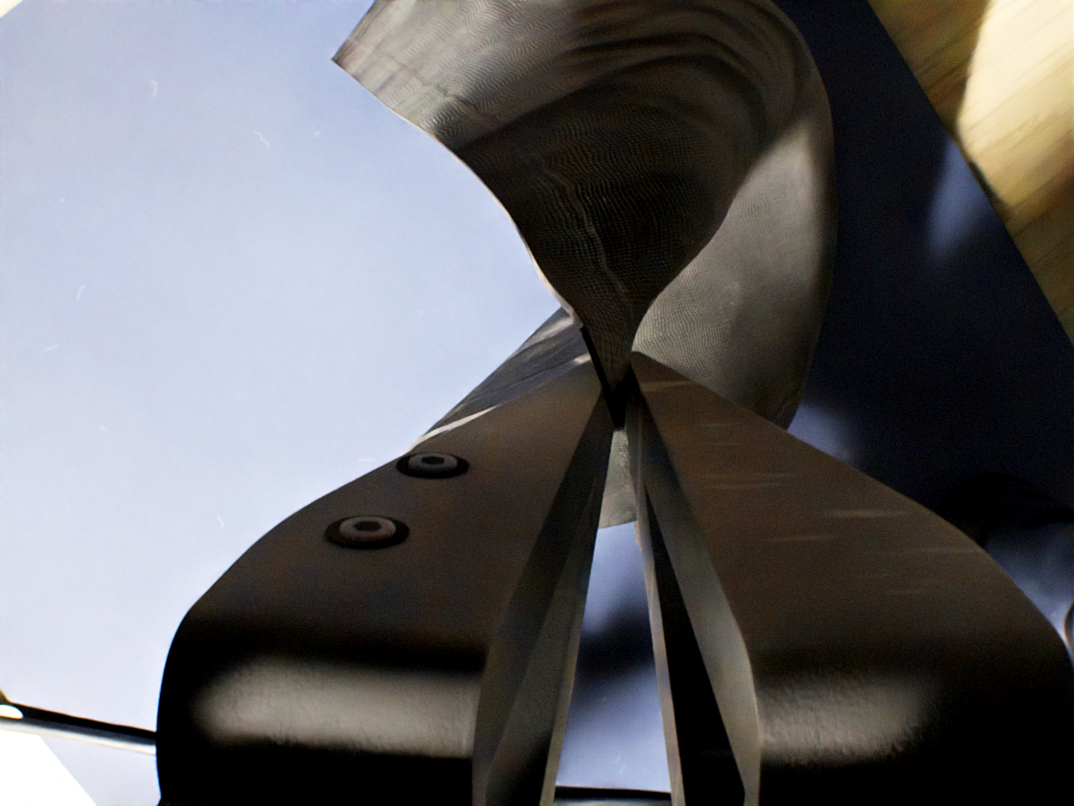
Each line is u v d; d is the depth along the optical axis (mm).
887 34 351
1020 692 70
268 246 360
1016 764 70
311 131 354
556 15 244
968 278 365
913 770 70
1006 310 367
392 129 354
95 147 353
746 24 234
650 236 155
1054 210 364
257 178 356
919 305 366
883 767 70
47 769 393
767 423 115
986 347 369
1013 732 70
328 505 95
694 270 300
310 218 358
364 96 352
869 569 83
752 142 212
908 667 72
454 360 367
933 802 71
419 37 279
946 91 357
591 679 387
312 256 360
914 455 375
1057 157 361
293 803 74
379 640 75
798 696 71
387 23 297
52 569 377
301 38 348
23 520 374
